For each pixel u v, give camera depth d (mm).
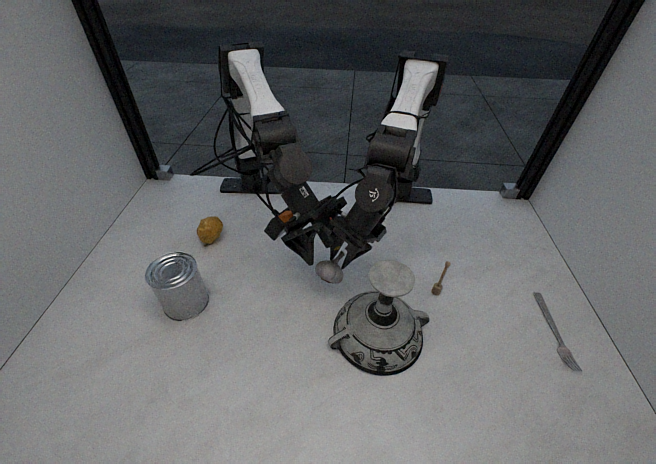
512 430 587
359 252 675
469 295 791
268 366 665
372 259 870
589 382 647
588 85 807
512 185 1047
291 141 625
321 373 656
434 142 3101
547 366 669
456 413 606
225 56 685
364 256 877
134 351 685
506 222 977
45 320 735
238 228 950
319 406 612
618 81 739
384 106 3659
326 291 796
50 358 673
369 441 573
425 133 3224
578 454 562
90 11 780
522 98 3838
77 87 803
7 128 640
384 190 529
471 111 3583
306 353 685
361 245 600
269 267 848
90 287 799
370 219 613
